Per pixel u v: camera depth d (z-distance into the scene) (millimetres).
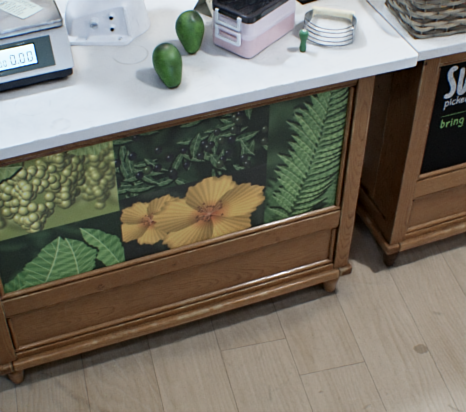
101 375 2299
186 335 2406
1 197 1841
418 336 2414
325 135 2096
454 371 2325
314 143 2099
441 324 2447
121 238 2061
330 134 2100
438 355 2365
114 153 1883
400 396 2265
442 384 2294
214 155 2000
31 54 1800
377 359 2354
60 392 2255
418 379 2306
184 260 2178
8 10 1819
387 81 2301
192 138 1941
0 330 2084
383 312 2478
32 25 1777
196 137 1944
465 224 2577
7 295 2030
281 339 2401
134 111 1781
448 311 2483
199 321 2444
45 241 1974
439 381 2301
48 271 2040
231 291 2343
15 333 2132
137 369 2317
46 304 2092
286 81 1869
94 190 1931
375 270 2598
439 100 2208
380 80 2337
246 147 2022
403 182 2343
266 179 2118
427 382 2298
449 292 2537
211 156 1999
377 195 2533
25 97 1814
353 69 1911
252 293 2365
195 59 1926
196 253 2178
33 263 2004
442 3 1945
